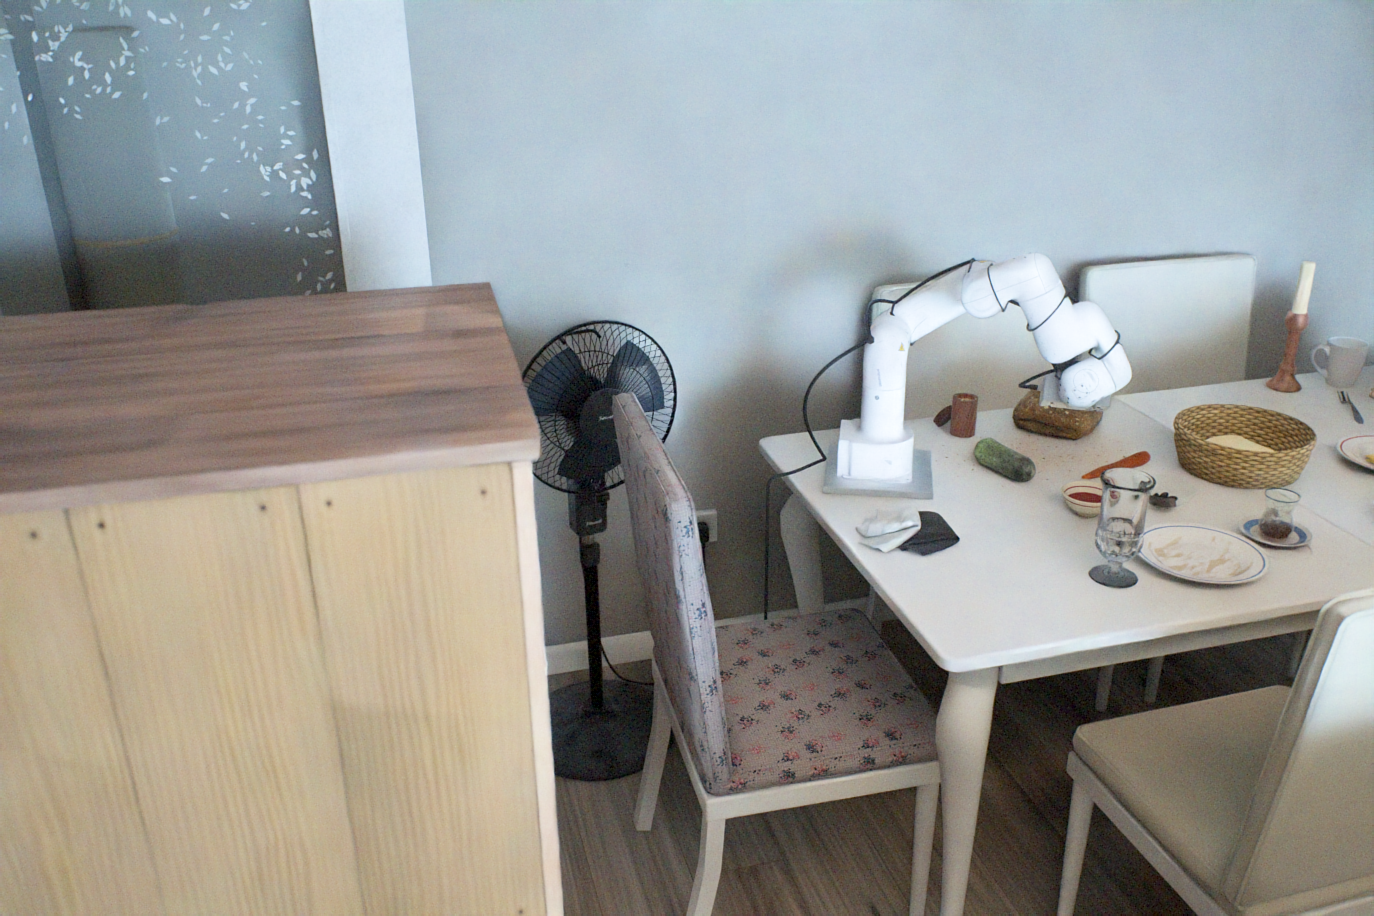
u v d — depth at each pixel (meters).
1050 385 2.219
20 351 1.357
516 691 1.224
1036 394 2.482
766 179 2.689
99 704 1.121
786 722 2.066
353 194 2.120
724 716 1.898
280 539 1.099
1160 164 2.945
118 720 1.135
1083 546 2.022
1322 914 1.739
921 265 2.877
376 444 1.094
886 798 2.579
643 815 2.475
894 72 2.672
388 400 1.199
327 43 2.014
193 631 1.114
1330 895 1.723
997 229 2.894
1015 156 2.832
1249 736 2.011
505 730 1.239
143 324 1.449
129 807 1.171
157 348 1.362
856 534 2.072
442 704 1.209
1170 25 2.807
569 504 2.564
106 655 1.103
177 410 1.180
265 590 1.115
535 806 1.287
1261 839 1.613
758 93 2.608
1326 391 2.691
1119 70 2.817
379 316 1.470
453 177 2.505
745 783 1.970
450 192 2.515
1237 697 2.124
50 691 1.104
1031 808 2.545
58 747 1.128
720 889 2.338
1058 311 2.058
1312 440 2.215
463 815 1.269
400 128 2.098
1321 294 3.234
